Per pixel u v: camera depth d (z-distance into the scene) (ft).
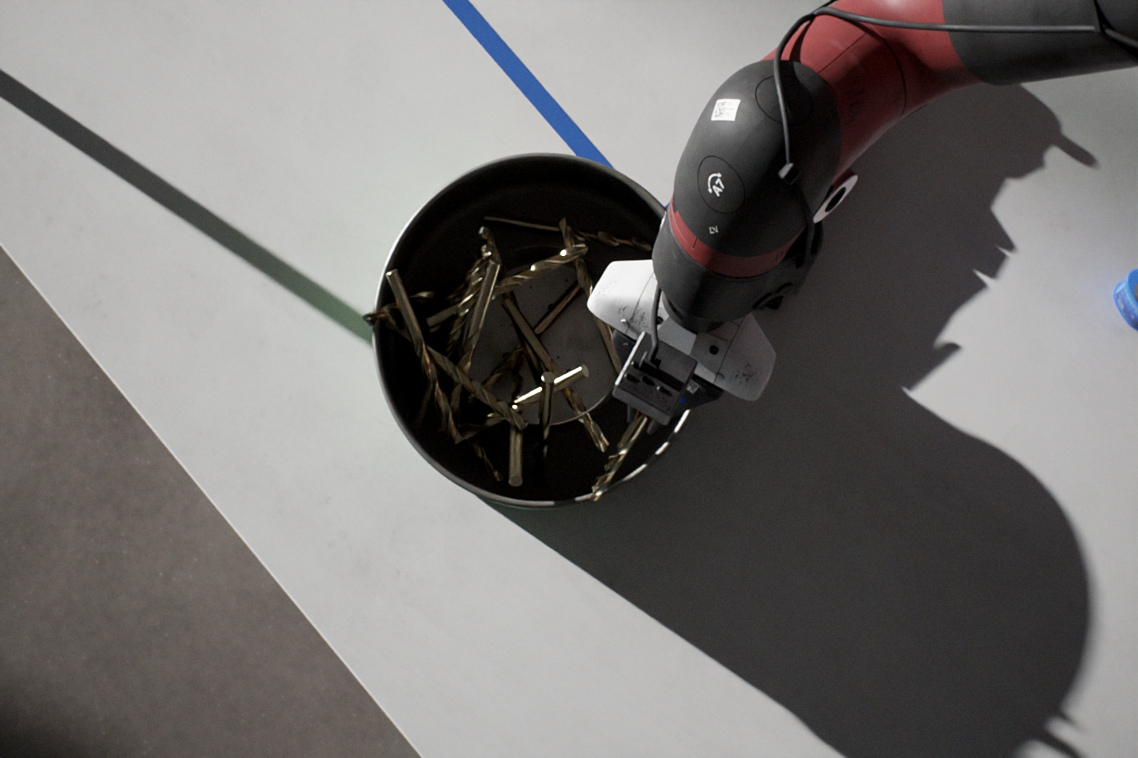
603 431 8.261
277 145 8.380
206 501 10.602
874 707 8.156
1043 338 8.299
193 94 8.401
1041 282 8.321
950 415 8.269
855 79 6.844
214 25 8.429
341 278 8.326
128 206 8.356
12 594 10.557
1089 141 8.378
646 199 8.075
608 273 7.359
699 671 8.171
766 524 8.227
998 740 8.143
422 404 8.136
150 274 8.329
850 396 8.277
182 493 10.607
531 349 8.115
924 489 8.240
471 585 8.205
